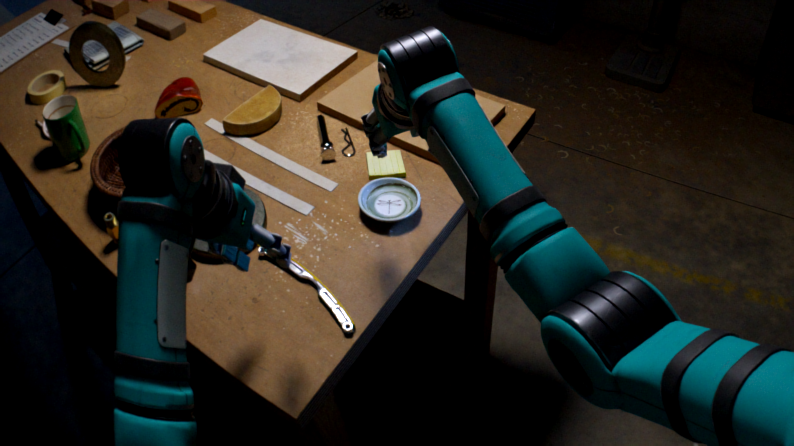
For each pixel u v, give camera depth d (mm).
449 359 1296
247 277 674
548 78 2965
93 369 1084
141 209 342
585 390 405
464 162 491
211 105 971
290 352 596
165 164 363
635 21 3569
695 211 2258
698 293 1884
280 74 1072
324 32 3007
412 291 1459
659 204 2266
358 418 1094
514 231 460
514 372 1520
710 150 2638
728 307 1841
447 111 507
